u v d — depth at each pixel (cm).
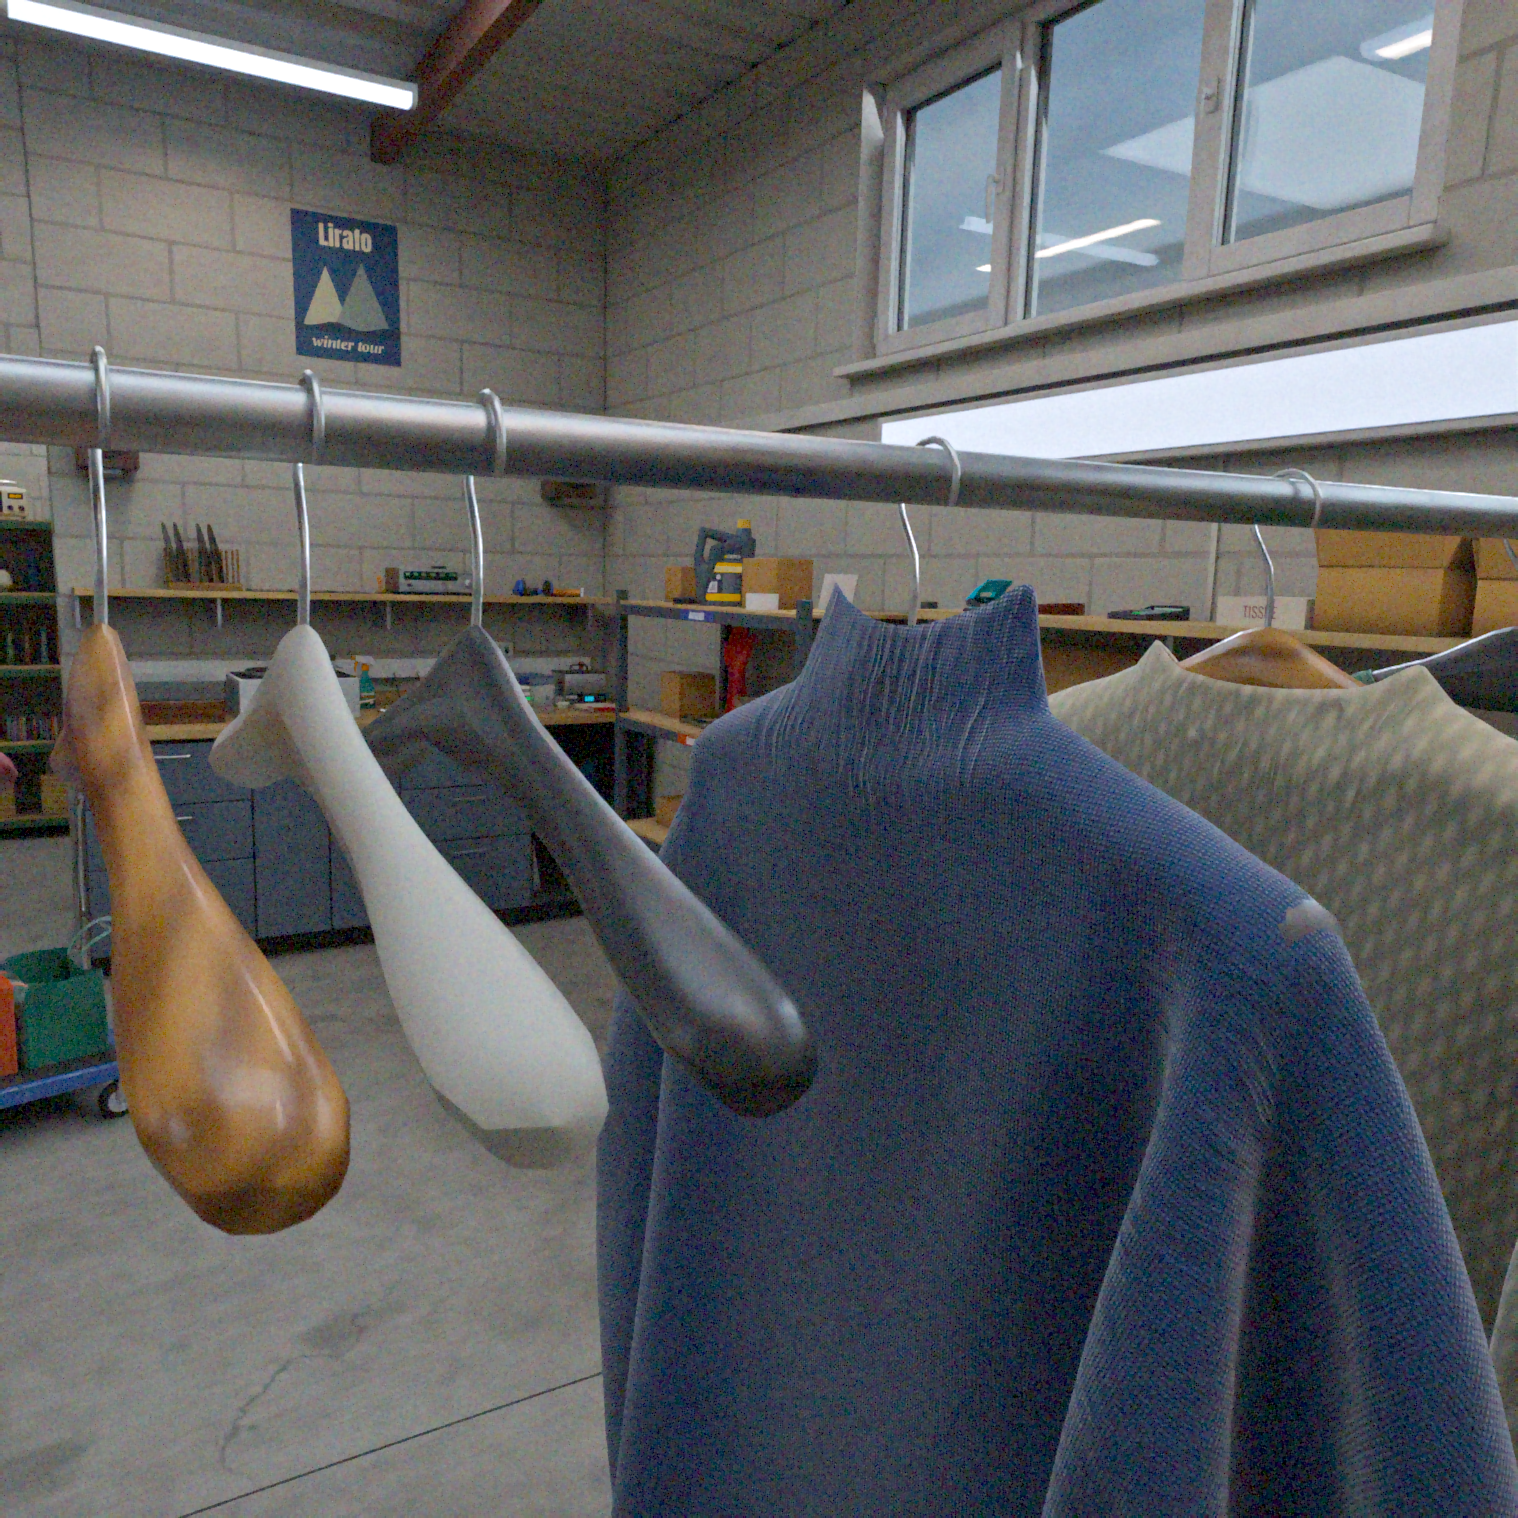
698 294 491.9
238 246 490.6
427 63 436.6
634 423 46.2
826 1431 61.7
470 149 529.8
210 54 396.3
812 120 416.9
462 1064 27.1
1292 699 64.2
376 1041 394.4
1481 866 56.1
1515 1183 57.8
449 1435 218.1
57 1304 254.4
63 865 610.2
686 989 30.6
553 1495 204.7
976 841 49.1
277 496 510.0
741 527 409.2
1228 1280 38.7
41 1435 217.3
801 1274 63.1
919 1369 54.2
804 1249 62.7
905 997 53.8
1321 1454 41.5
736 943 32.5
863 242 399.3
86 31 381.5
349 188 508.0
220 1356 238.5
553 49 437.0
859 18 391.7
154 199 474.6
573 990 446.0
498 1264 270.5
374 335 519.8
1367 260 248.5
